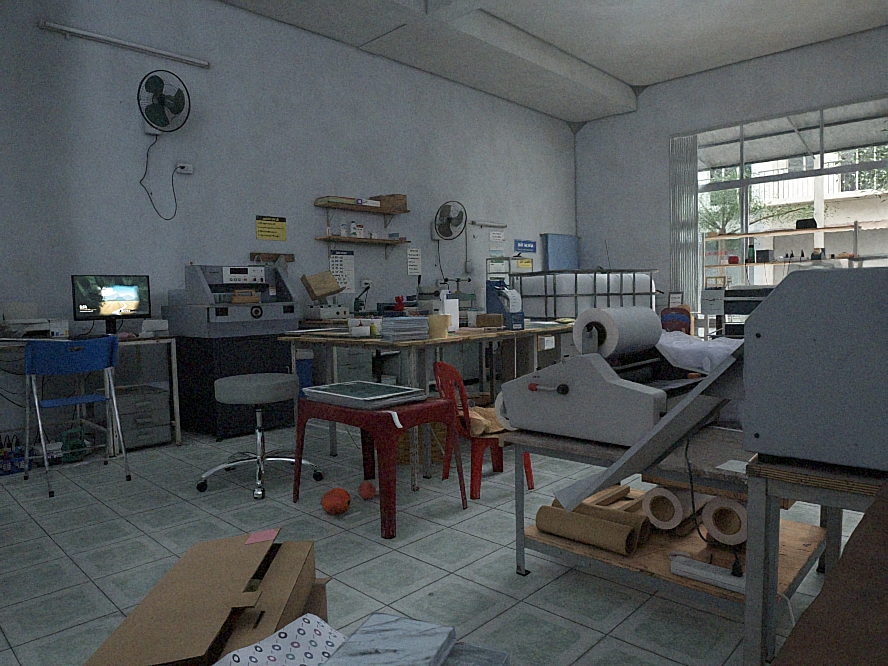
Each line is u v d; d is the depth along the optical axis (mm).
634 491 2451
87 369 3258
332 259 5873
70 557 2267
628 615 1778
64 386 4225
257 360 4357
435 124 6850
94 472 3441
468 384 6622
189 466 3542
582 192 8943
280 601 1189
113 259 4441
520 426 2059
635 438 1767
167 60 4675
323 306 5818
